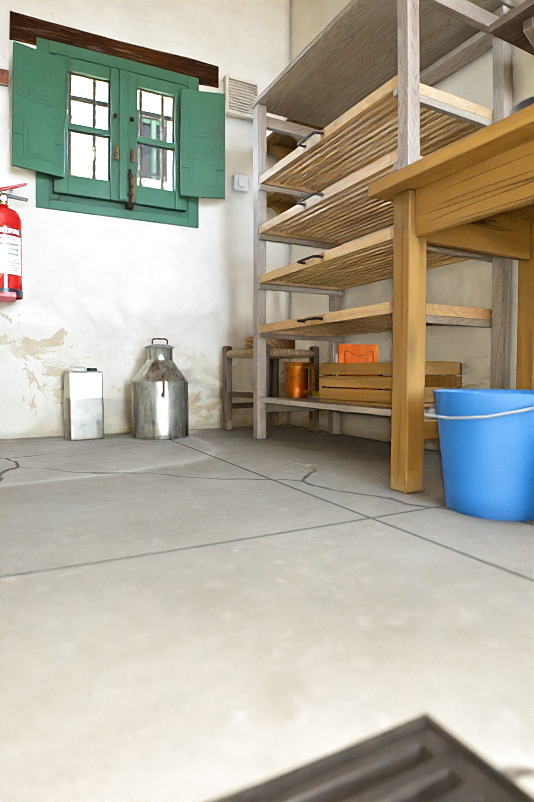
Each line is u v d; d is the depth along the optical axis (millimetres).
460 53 1777
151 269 2576
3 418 2294
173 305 2639
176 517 1058
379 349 2268
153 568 779
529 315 1481
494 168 1030
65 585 711
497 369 1667
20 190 2274
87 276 2434
